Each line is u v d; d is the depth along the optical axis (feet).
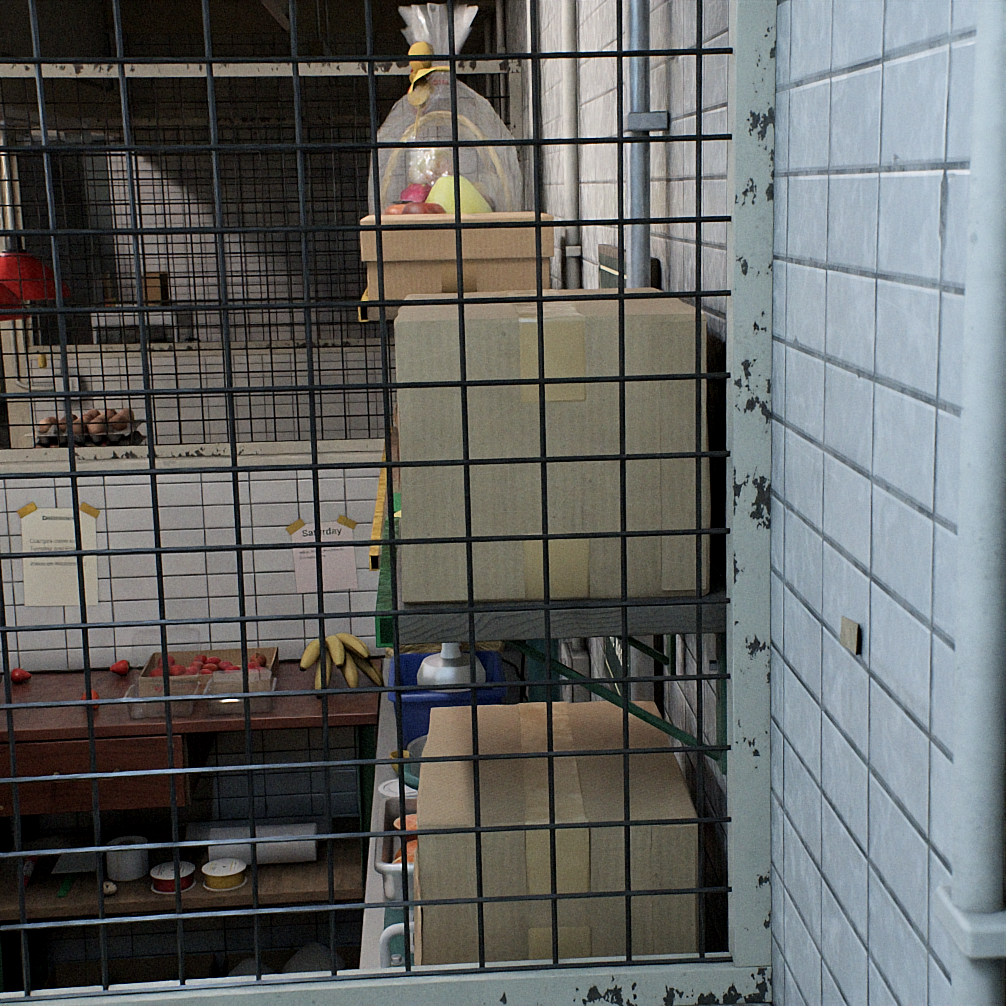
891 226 2.581
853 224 2.804
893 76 2.555
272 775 12.016
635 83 4.808
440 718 4.825
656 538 3.845
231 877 10.863
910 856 2.602
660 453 3.535
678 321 3.749
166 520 11.634
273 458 11.582
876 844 2.798
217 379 19.640
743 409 3.494
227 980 3.735
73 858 11.418
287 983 3.710
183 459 11.565
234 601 11.765
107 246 27.710
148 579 11.705
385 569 4.222
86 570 11.665
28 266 15.684
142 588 11.714
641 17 4.776
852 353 2.832
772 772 3.630
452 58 3.361
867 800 2.843
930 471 2.419
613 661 6.330
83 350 19.623
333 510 11.681
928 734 2.479
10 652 11.751
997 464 2.031
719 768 4.054
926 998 2.556
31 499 11.560
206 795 12.017
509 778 4.317
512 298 3.456
